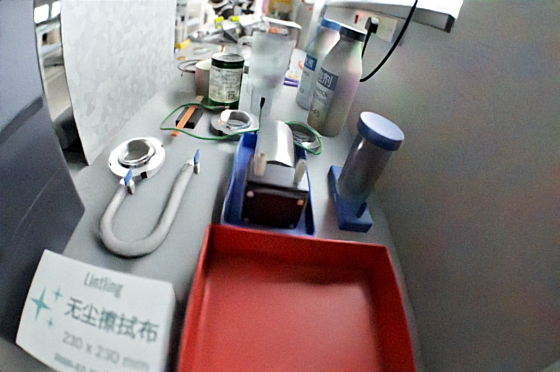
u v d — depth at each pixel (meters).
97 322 0.122
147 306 0.146
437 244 0.272
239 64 0.413
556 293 0.072
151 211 0.263
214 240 0.229
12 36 0.064
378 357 0.184
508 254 0.149
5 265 0.088
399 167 0.400
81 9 0.170
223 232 0.220
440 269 0.254
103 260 0.200
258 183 0.229
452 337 0.194
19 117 0.101
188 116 0.402
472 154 0.225
